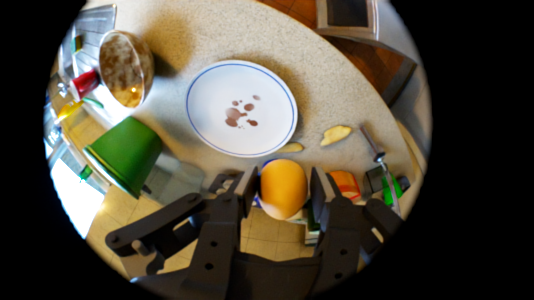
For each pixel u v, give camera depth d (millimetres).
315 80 169
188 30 161
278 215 69
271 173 89
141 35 171
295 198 70
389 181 137
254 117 227
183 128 296
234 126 247
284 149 250
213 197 496
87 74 219
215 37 163
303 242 443
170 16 148
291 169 86
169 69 208
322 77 164
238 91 203
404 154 185
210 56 182
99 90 301
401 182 204
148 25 159
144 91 163
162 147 380
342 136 197
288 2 652
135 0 124
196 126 258
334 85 165
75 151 376
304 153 263
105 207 258
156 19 152
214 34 160
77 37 151
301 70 167
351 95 164
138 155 262
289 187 75
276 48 157
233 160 329
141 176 272
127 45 168
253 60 174
